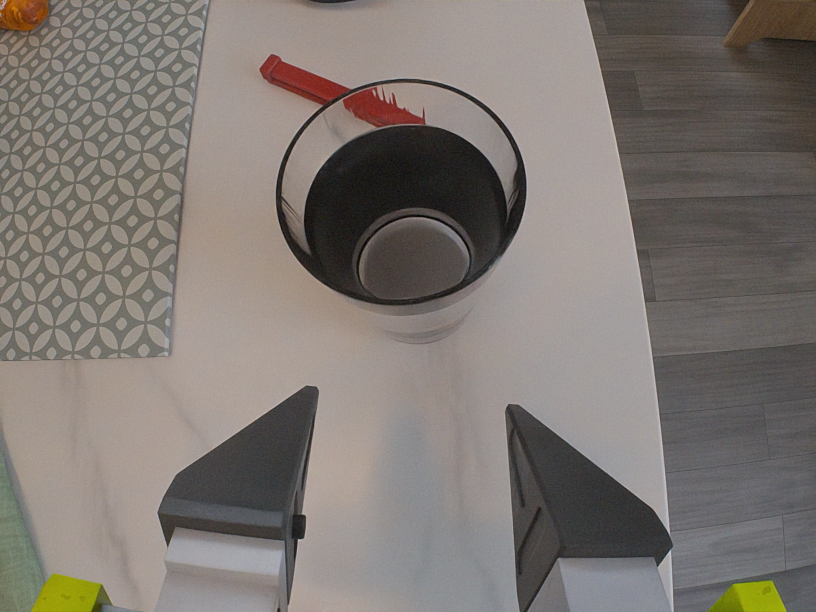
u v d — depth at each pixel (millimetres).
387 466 269
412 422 274
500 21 335
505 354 279
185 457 277
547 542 115
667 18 1393
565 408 269
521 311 284
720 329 1160
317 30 344
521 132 312
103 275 302
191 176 322
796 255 1189
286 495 112
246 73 339
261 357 289
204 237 310
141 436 282
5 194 324
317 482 269
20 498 277
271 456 124
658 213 1244
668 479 1087
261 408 281
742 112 1299
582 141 308
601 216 295
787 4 1172
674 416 1120
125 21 355
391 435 273
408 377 280
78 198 317
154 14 353
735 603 102
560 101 316
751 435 1093
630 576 105
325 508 266
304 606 253
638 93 1333
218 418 282
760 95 1310
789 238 1201
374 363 283
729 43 1339
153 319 292
